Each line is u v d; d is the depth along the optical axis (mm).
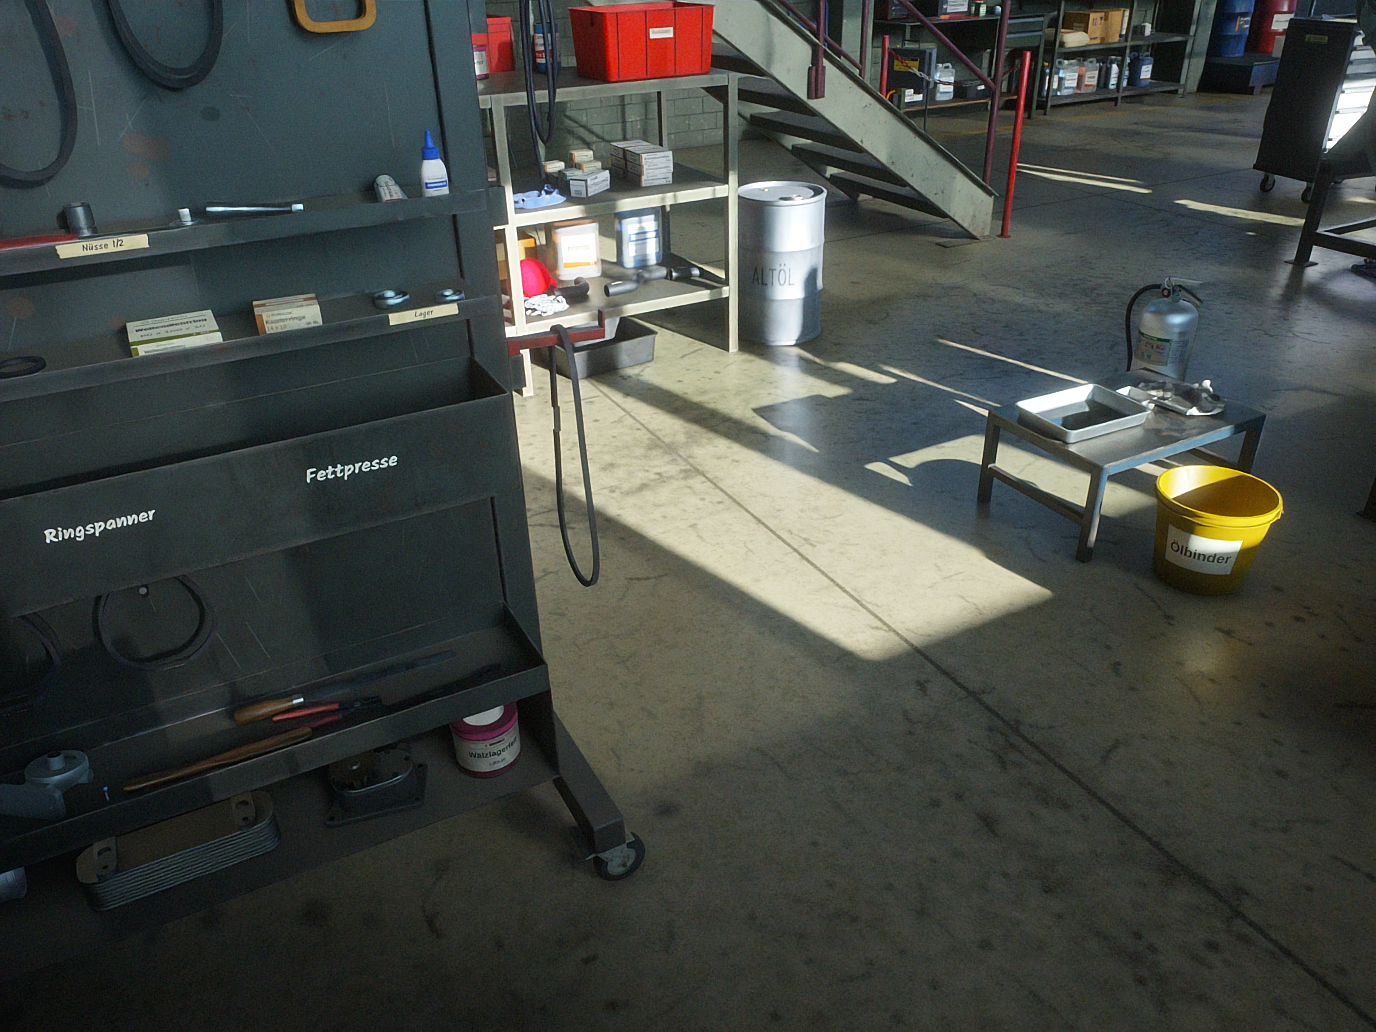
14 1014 1740
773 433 3656
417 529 1826
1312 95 6109
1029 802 2102
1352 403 3760
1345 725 2278
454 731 1883
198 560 1468
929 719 2328
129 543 1413
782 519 3126
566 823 2082
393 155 1543
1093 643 2557
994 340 4410
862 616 2679
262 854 1774
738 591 2793
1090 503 2793
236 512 1465
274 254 1524
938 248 5666
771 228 4180
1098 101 10017
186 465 1405
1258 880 1919
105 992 1772
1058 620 2644
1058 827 2043
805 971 1775
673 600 2763
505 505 1874
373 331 1458
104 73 1336
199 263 1483
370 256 1590
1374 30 4760
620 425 3746
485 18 1528
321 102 1468
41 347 1428
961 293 4975
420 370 1701
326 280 1574
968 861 1974
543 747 1980
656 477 3384
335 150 1503
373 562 1813
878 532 3046
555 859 2002
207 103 1404
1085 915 1861
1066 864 1962
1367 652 2500
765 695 2414
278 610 1768
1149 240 5705
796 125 5660
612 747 2273
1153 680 2428
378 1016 1721
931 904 1890
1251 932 1822
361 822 1833
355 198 1506
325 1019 1718
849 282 5169
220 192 1457
